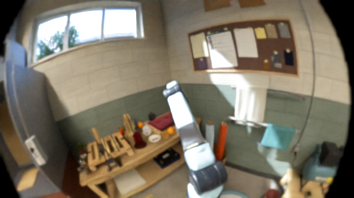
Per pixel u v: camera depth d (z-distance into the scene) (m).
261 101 0.682
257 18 0.473
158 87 1.540
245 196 0.326
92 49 0.830
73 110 0.780
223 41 0.872
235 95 0.990
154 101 1.526
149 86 1.440
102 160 0.622
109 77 1.054
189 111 0.503
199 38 1.068
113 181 0.970
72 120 0.772
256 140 0.870
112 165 0.622
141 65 1.310
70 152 0.704
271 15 0.346
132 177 1.026
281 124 0.600
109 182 0.937
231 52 0.858
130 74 1.230
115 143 0.848
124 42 1.083
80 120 0.849
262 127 0.795
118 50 1.059
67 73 0.672
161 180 1.240
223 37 0.851
